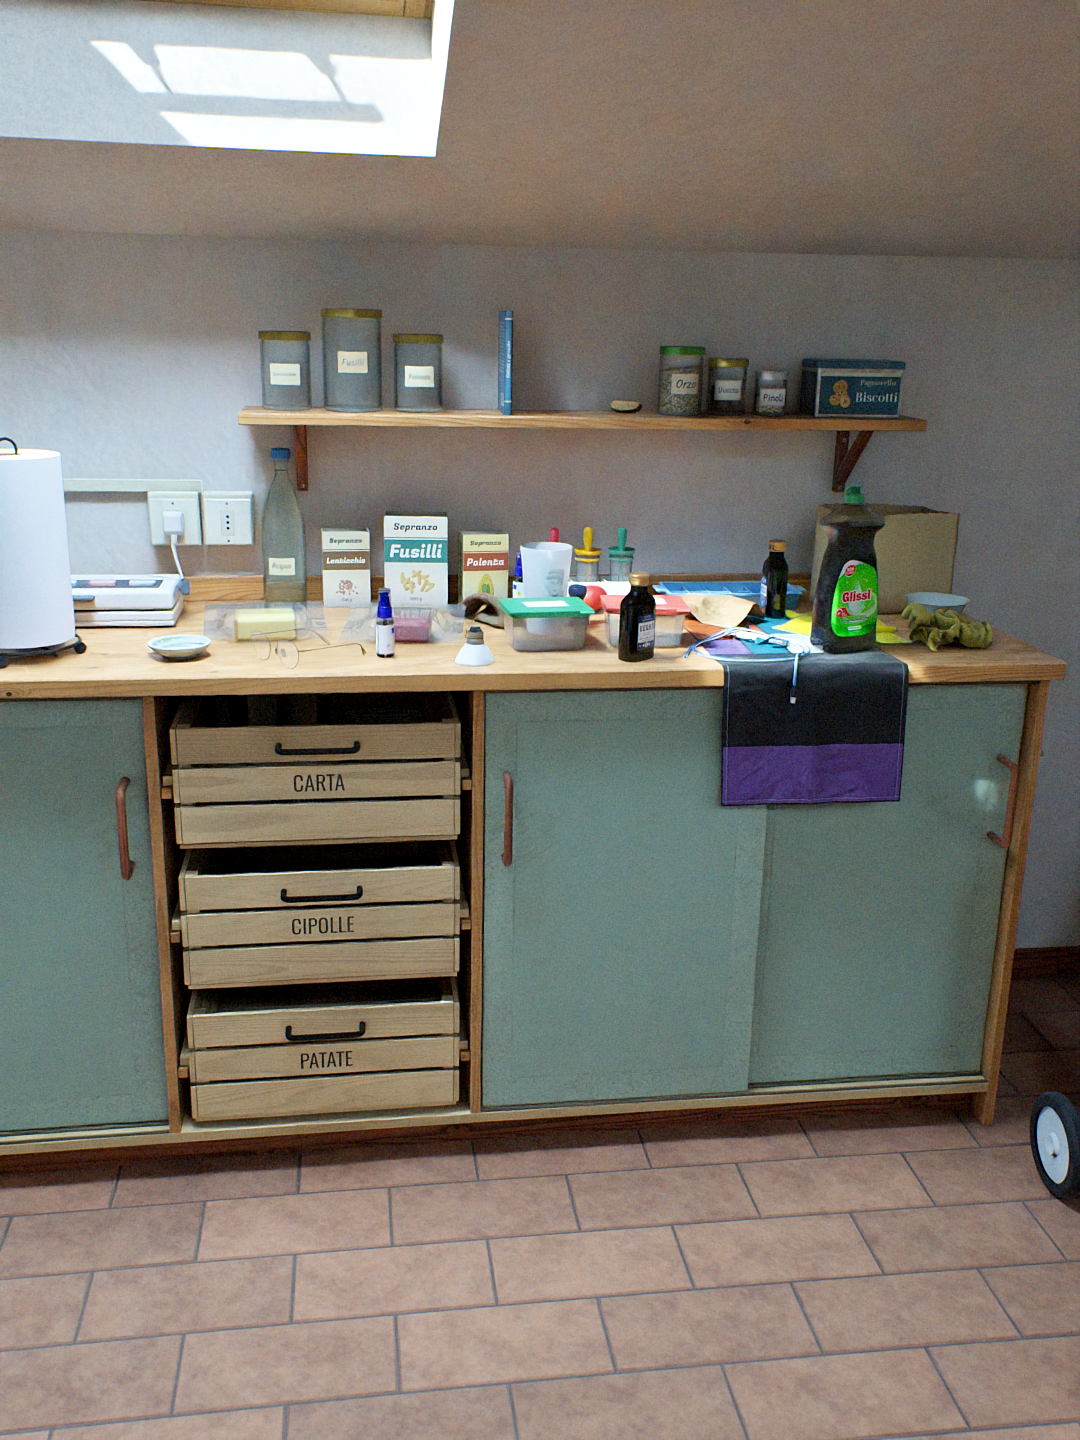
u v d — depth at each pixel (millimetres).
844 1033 2434
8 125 2021
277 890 2173
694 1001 2344
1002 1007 2429
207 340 2422
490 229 2377
